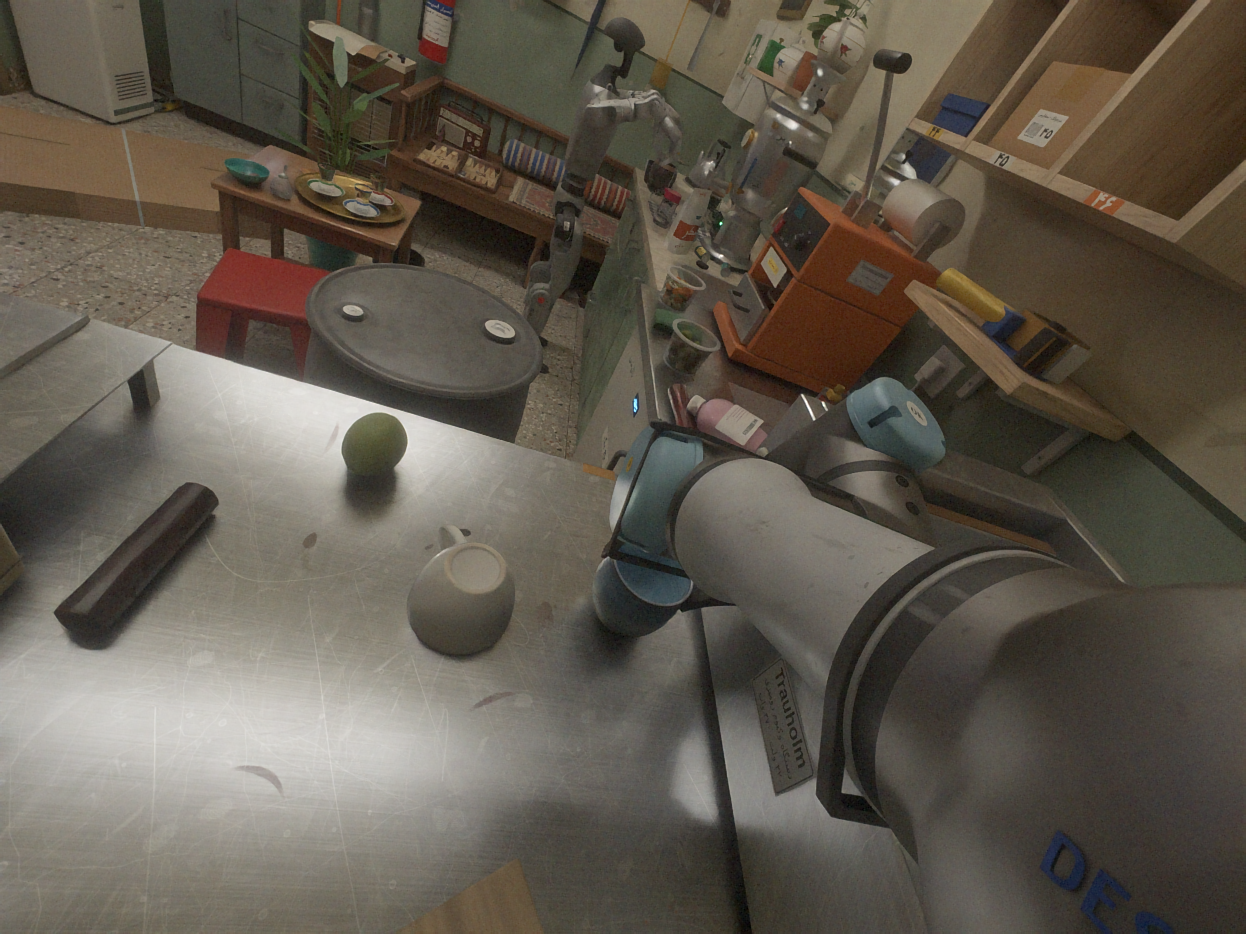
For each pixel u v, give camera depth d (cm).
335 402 59.3
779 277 105.0
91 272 176.5
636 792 42.6
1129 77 65.0
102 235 191.0
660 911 37.5
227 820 31.9
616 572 46.7
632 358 122.5
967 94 97.5
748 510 18.0
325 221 154.8
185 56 257.9
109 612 35.0
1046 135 73.4
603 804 41.0
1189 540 63.6
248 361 176.5
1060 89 73.3
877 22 169.3
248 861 31.1
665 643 54.1
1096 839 5.3
